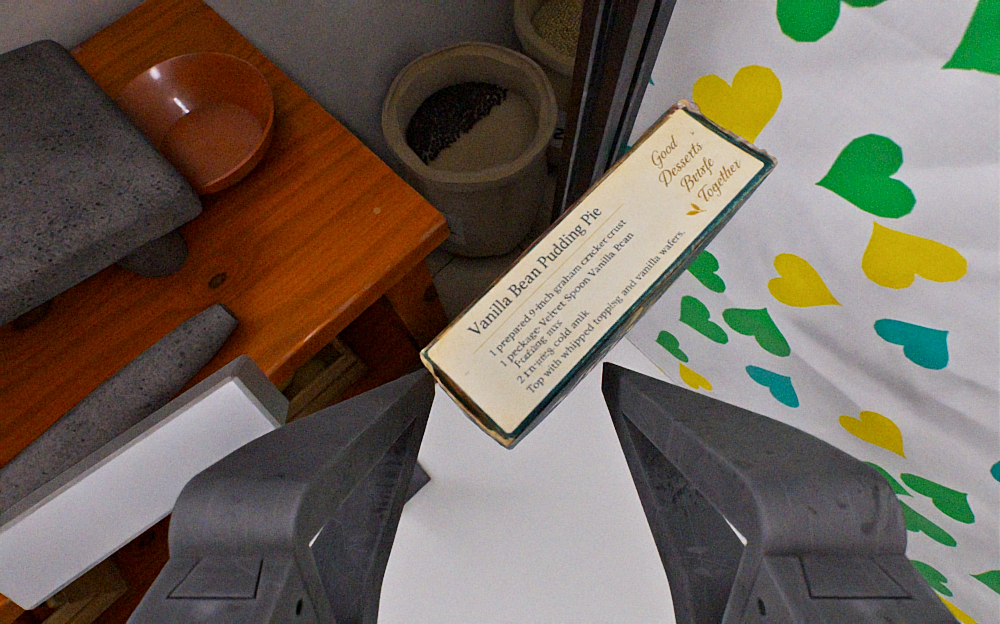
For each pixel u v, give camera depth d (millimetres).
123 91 539
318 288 508
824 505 66
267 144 525
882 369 268
